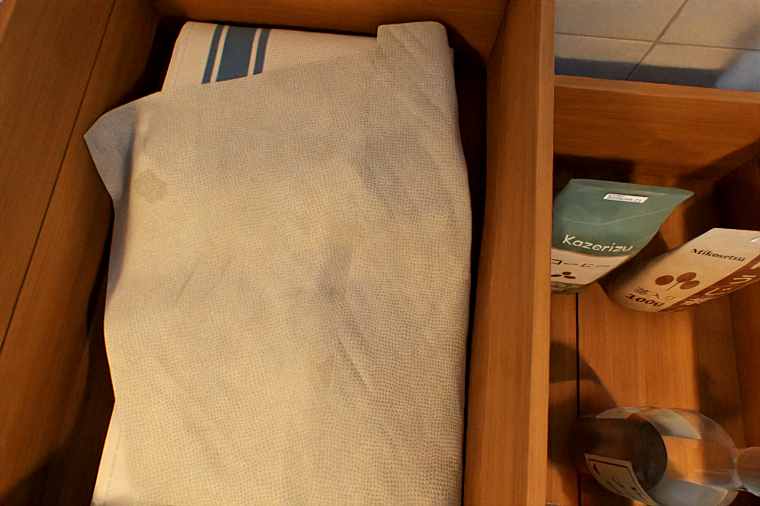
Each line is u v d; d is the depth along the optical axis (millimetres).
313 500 340
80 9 366
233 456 353
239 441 356
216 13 466
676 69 661
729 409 576
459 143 396
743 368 578
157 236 400
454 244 386
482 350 362
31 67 325
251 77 424
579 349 596
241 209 392
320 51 430
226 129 408
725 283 503
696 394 581
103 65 401
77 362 411
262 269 393
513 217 315
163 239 399
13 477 352
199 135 403
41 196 347
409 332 382
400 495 344
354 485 342
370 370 364
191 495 346
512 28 386
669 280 517
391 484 345
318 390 359
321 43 433
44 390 374
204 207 393
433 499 348
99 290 431
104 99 407
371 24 456
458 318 394
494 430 301
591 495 550
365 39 438
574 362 592
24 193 331
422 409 367
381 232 391
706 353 594
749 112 519
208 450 354
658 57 644
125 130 416
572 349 596
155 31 475
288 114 414
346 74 424
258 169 394
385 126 408
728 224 627
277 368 369
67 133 367
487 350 346
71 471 391
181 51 427
